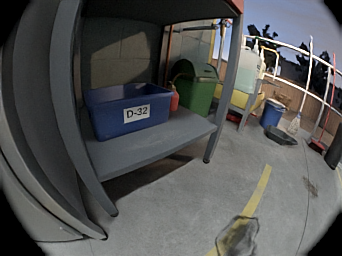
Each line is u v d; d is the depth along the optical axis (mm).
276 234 189
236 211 348
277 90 6320
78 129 149
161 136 394
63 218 88
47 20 71
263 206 344
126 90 491
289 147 779
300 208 247
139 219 303
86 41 410
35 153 79
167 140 379
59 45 81
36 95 105
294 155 669
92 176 190
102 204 231
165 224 302
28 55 54
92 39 427
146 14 421
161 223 304
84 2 182
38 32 59
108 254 144
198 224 308
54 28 62
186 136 412
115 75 612
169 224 304
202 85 726
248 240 214
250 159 645
